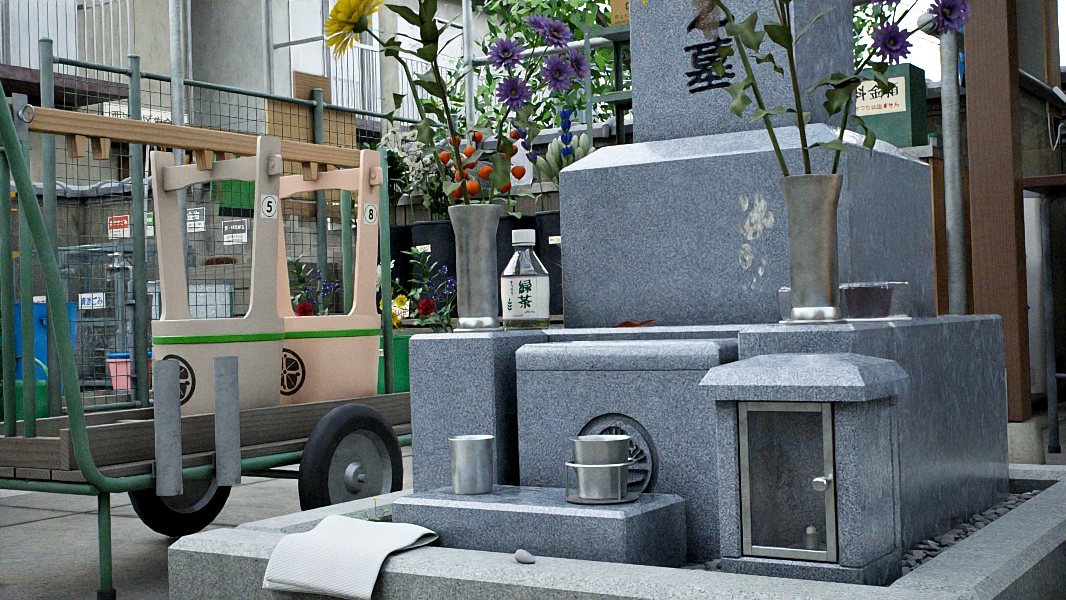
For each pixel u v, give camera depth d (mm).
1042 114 4975
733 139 1690
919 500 1493
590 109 6267
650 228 1723
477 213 1635
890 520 1247
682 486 1447
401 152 4288
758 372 1223
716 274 1671
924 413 1521
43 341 5548
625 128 6561
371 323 2488
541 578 1238
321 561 1371
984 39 3144
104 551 1912
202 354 2201
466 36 7026
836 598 1092
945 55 3606
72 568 2207
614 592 1189
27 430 1947
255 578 1434
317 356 2429
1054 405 3399
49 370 4935
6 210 1980
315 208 6248
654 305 1720
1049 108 5088
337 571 1354
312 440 2186
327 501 2188
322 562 1370
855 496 1177
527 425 1559
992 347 1799
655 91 1788
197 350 2201
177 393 1943
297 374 2435
